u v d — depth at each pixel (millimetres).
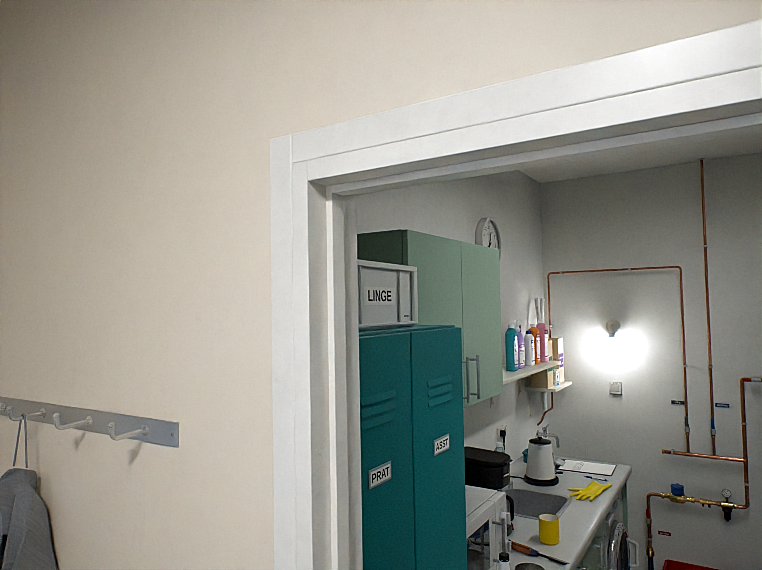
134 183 1040
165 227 988
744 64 515
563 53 616
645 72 560
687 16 551
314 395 793
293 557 794
